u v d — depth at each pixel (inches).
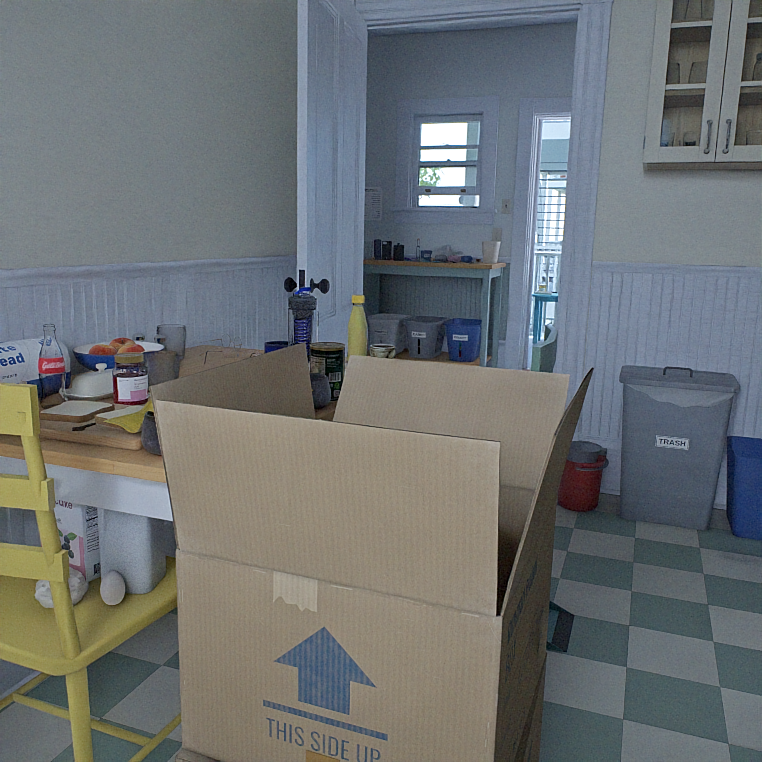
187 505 36.76
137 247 82.49
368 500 32.59
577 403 39.78
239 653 37.77
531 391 51.23
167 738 64.56
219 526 36.45
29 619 50.10
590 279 124.39
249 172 103.55
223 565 37.19
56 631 48.71
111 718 67.00
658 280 120.70
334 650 35.63
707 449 110.36
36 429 40.48
